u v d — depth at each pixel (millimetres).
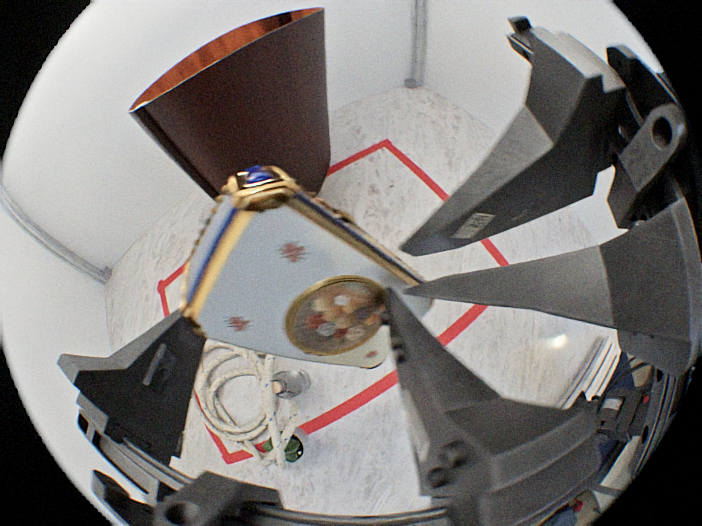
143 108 130
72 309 260
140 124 161
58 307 204
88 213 306
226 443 283
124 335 375
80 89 105
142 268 445
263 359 347
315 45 229
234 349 339
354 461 268
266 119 225
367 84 563
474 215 59
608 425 88
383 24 402
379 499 229
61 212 222
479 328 335
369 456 270
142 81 225
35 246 143
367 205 444
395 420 293
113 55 121
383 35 435
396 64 539
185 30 201
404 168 474
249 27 258
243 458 270
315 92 292
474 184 56
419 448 52
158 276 430
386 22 398
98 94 157
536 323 321
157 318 388
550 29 160
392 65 537
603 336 272
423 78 594
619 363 718
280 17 248
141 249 471
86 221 310
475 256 384
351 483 249
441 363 54
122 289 428
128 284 432
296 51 199
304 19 173
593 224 351
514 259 373
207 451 271
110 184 322
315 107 313
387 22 399
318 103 318
